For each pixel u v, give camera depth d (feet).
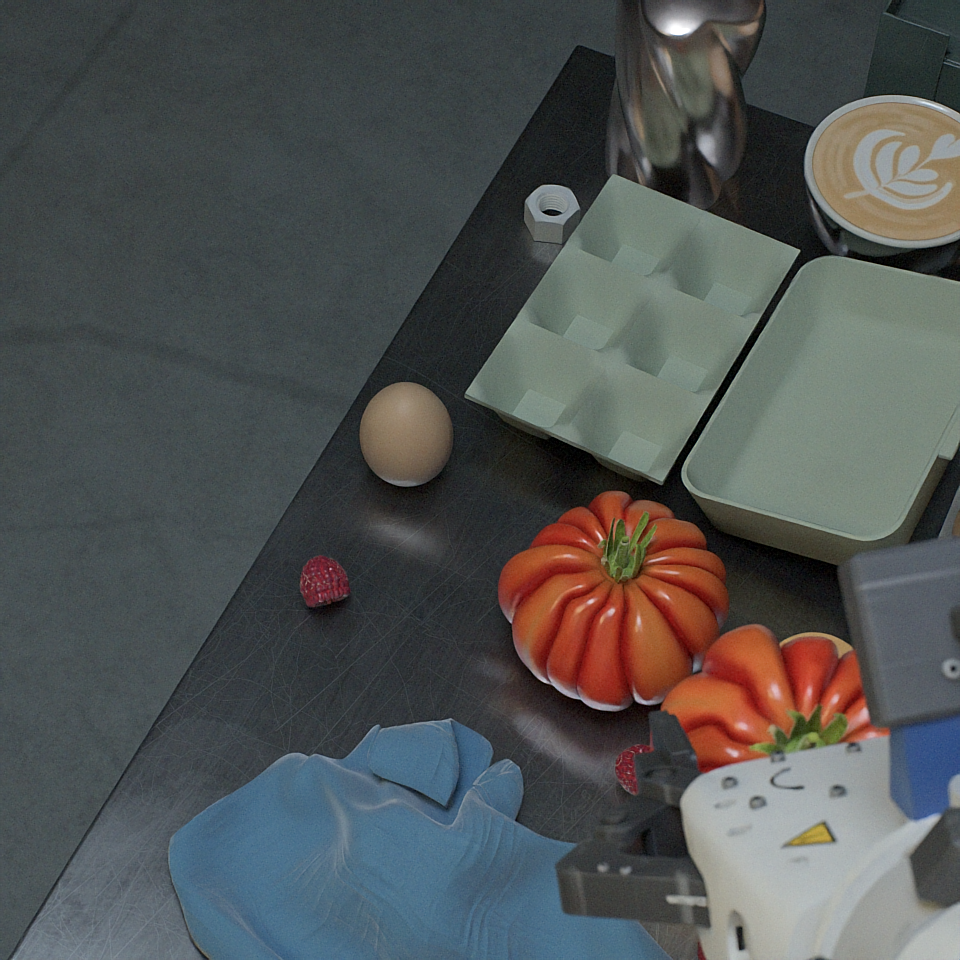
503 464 3.332
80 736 6.272
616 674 2.979
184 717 3.095
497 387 3.334
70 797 6.168
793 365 3.408
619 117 3.526
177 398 6.913
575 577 2.992
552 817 3.018
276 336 7.047
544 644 3.008
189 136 7.505
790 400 3.382
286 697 3.114
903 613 1.464
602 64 3.780
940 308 3.351
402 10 7.837
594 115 3.716
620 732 3.090
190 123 7.537
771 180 3.642
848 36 7.789
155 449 6.808
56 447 6.808
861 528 3.196
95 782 6.194
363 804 2.926
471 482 3.314
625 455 3.329
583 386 3.335
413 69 7.682
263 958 2.828
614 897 1.763
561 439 3.238
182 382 6.946
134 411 6.884
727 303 3.487
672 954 2.913
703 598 3.016
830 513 3.226
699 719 2.073
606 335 3.452
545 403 3.381
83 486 6.731
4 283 7.154
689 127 3.429
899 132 3.458
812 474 3.280
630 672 2.977
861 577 1.468
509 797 2.953
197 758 3.061
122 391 6.925
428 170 7.431
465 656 3.153
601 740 3.083
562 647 2.982
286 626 3.176
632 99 3.405
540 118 3.711
